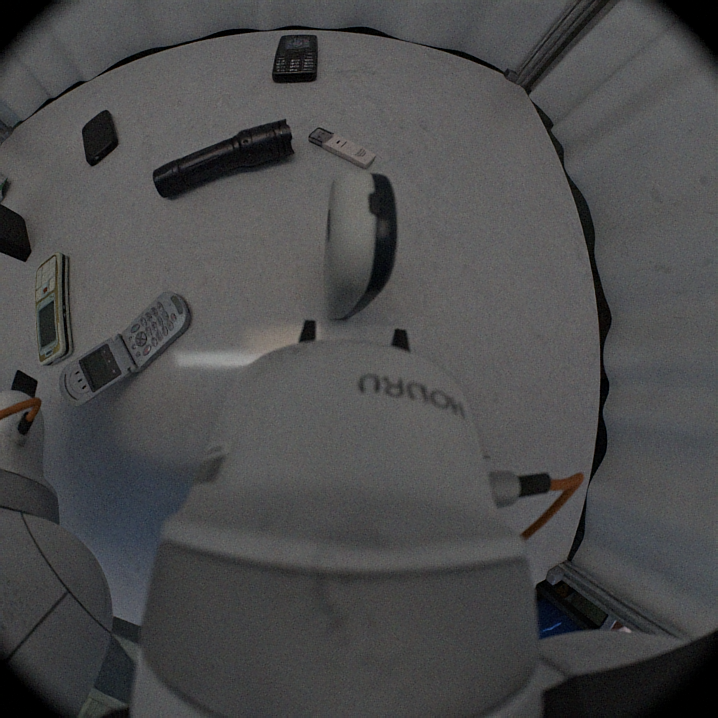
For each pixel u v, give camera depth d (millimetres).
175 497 170
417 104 216
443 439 52
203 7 119
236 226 185
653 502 142
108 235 164
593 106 165
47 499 69
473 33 195
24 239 131
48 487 74
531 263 226
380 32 237
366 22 205
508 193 226
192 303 178
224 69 182
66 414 153
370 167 203
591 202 246
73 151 148
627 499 176
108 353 146
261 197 188
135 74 158
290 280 191
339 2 156
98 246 162
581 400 234
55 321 139
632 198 178
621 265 210
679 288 141
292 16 179
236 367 183
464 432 58
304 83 196
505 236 222
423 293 206
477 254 216
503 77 249
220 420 59
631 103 110
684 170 93
